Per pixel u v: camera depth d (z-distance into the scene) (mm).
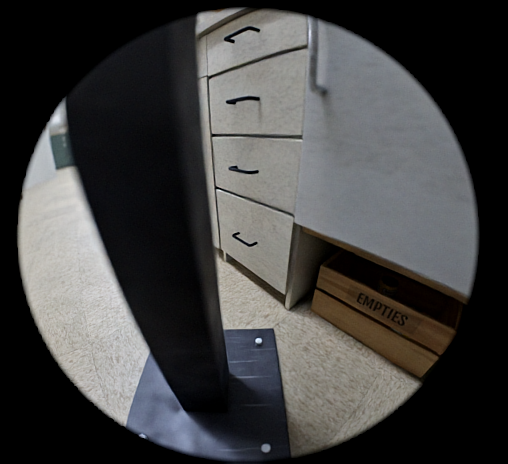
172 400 421
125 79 122
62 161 4137
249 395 437
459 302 419
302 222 459
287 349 556
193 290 217
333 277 566
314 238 610
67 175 3304
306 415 402
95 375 461
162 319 241
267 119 472
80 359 495
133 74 121
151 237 184
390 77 240
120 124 137
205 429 369
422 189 264
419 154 252
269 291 766
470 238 227
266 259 658
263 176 546
